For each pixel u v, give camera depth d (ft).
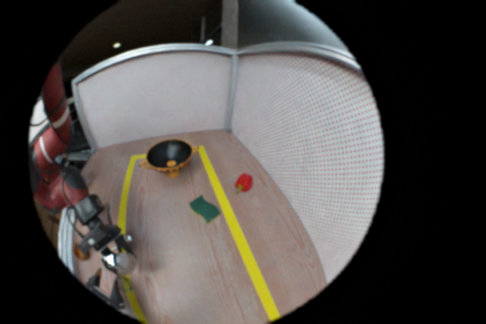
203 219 1.229
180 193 1.508
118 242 0.533
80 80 0.897
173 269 0.706
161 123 2.522
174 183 1.637
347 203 0.374
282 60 0.913
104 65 1.033
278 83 1.183
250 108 2.015
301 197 1.114
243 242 0.982
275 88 1.276
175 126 2.689
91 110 1.560
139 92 1.876
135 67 1.478
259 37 1.152
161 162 1.671
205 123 2.876
